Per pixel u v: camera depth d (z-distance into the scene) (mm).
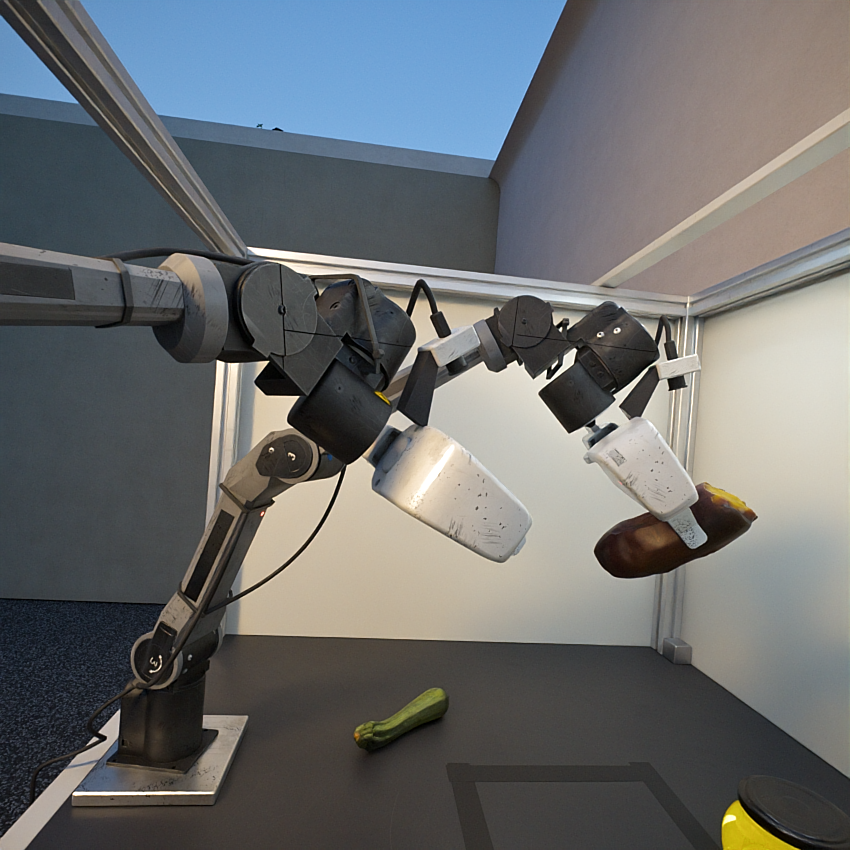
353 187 3140
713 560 925
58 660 2295
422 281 341
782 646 761
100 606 2973
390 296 969
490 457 995
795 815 416
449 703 757
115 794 509
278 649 897
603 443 428
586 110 1861
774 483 798
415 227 3185
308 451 503
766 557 803
